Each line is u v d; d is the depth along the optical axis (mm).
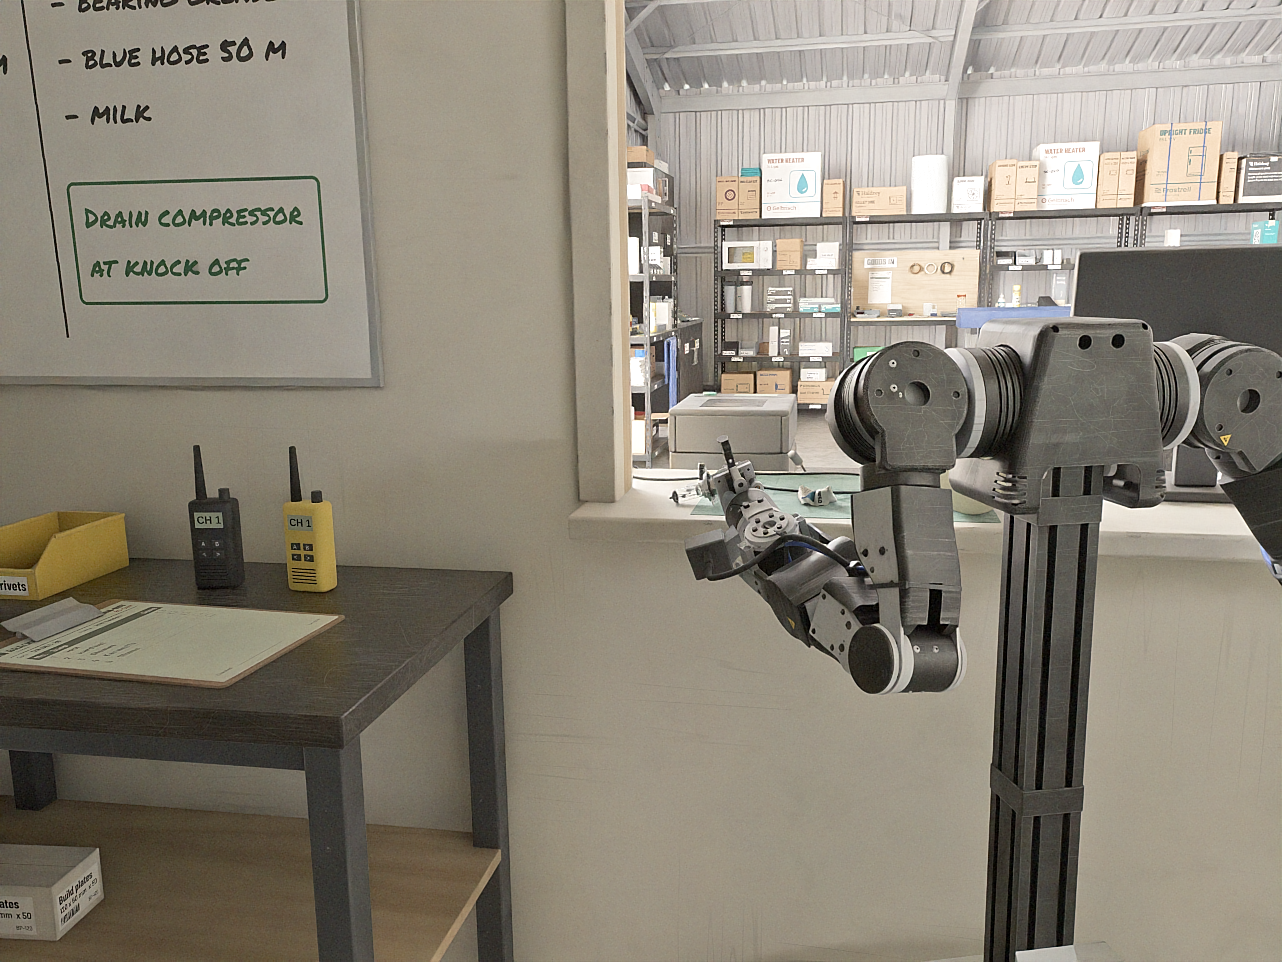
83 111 1428
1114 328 902
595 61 1291
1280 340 1337
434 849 1474
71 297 1484
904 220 10079
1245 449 961
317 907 1040
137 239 1448
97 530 1447
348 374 1428
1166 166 9066
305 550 1349
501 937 1496
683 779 1461
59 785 1663
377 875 1412
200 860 1459
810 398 10018
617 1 1340
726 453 1160
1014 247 10159
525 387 1398
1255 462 966
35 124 1445
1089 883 1380
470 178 1359
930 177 9496
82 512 1507
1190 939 1369
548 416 1399
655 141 10410
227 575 1383
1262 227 9249
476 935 1572
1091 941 1394
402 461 1451
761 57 9883
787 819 1443
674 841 1482
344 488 1475
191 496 1523
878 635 883
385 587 1379
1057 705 993
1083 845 1372
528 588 1451
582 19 1285
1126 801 1350
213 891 1384
